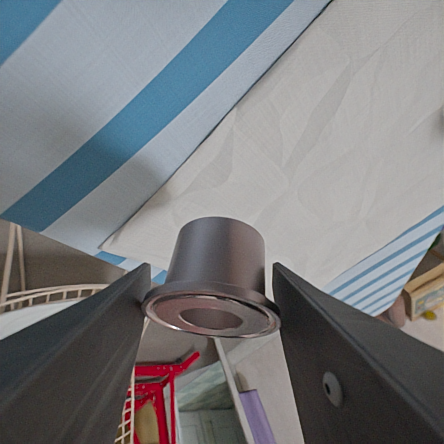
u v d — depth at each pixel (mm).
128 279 77
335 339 54
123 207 146
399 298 1552
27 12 90
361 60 142
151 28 102
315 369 63
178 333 2020
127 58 105
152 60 108
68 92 105
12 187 120
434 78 170
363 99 159
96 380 59
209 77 119
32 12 90
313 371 64
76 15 93
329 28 125
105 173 130
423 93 174
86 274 1265
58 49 97
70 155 119
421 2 136
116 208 145
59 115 109
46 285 1222
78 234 147
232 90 126
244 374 2508
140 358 2039
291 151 163
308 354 67
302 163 174
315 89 142
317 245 255
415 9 137
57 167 121
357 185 214
